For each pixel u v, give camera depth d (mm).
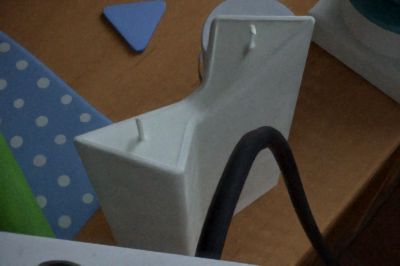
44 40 543
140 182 315
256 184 466
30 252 96
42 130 511
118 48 543
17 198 447
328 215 494
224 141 363
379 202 1298
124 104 523
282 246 484
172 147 305
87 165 313
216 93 324
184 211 342
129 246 423
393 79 512
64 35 545
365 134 522
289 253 482
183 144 307
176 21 555
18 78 527
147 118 312
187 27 553
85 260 97
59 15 553
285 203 497
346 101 532
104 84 529
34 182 494
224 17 326
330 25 524
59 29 547
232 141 371
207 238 157
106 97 525
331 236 1187
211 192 415
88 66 535
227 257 479
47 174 497
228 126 350
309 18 319
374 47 513
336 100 532
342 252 1258
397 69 511
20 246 98
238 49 324
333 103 531
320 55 548
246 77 322
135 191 328
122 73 534
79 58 537
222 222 159
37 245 100
